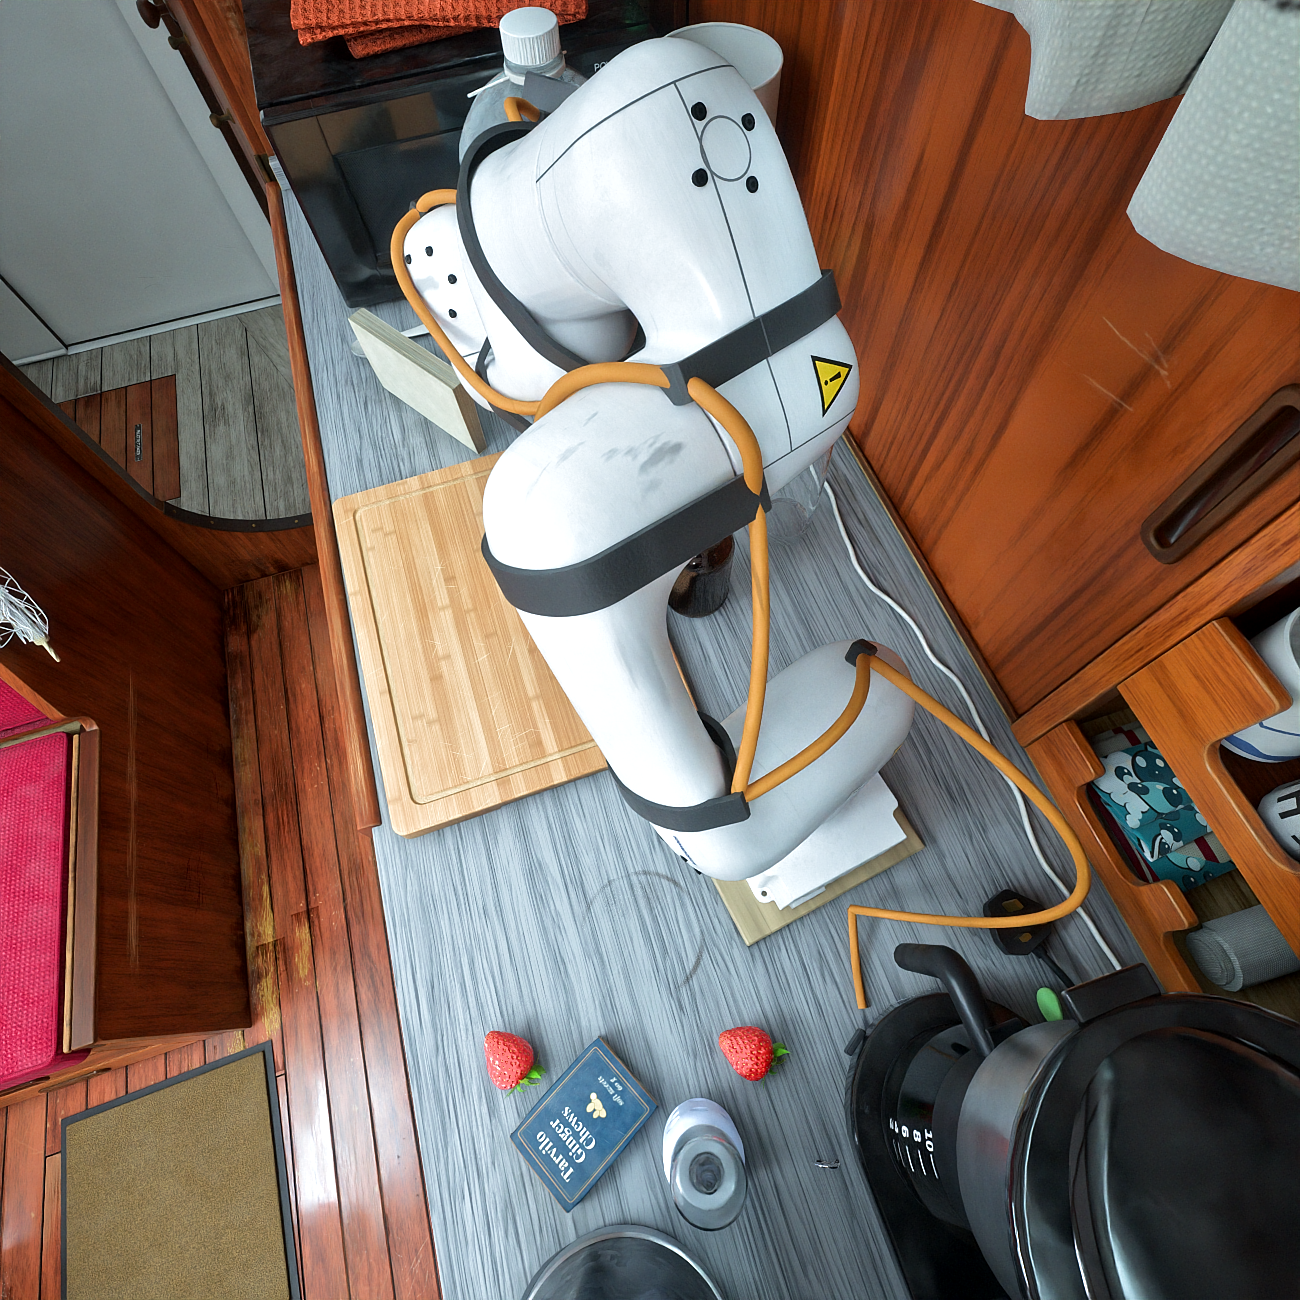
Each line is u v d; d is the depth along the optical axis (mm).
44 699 1125
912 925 608
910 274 633
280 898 1510
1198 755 475
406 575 754
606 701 290
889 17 562
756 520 273
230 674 1743
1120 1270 261
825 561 767
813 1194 531
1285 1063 289
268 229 2128
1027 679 642
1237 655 426
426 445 859
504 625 724
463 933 619
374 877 1521
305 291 987
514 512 252
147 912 1210
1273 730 450
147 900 1219
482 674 701
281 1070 1372
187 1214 1270
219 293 2264
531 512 249
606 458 248
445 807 645
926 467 698
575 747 667
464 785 656
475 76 765
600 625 263
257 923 1490
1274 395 364
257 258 2209
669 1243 503
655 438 252
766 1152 543
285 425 2087
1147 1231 266
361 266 900
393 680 704
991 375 570
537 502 248
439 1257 523
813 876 546
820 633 731
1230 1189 270
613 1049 577
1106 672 533
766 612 288
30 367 2232
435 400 806
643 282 261
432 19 749
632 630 268
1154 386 434
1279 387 366
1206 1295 257
